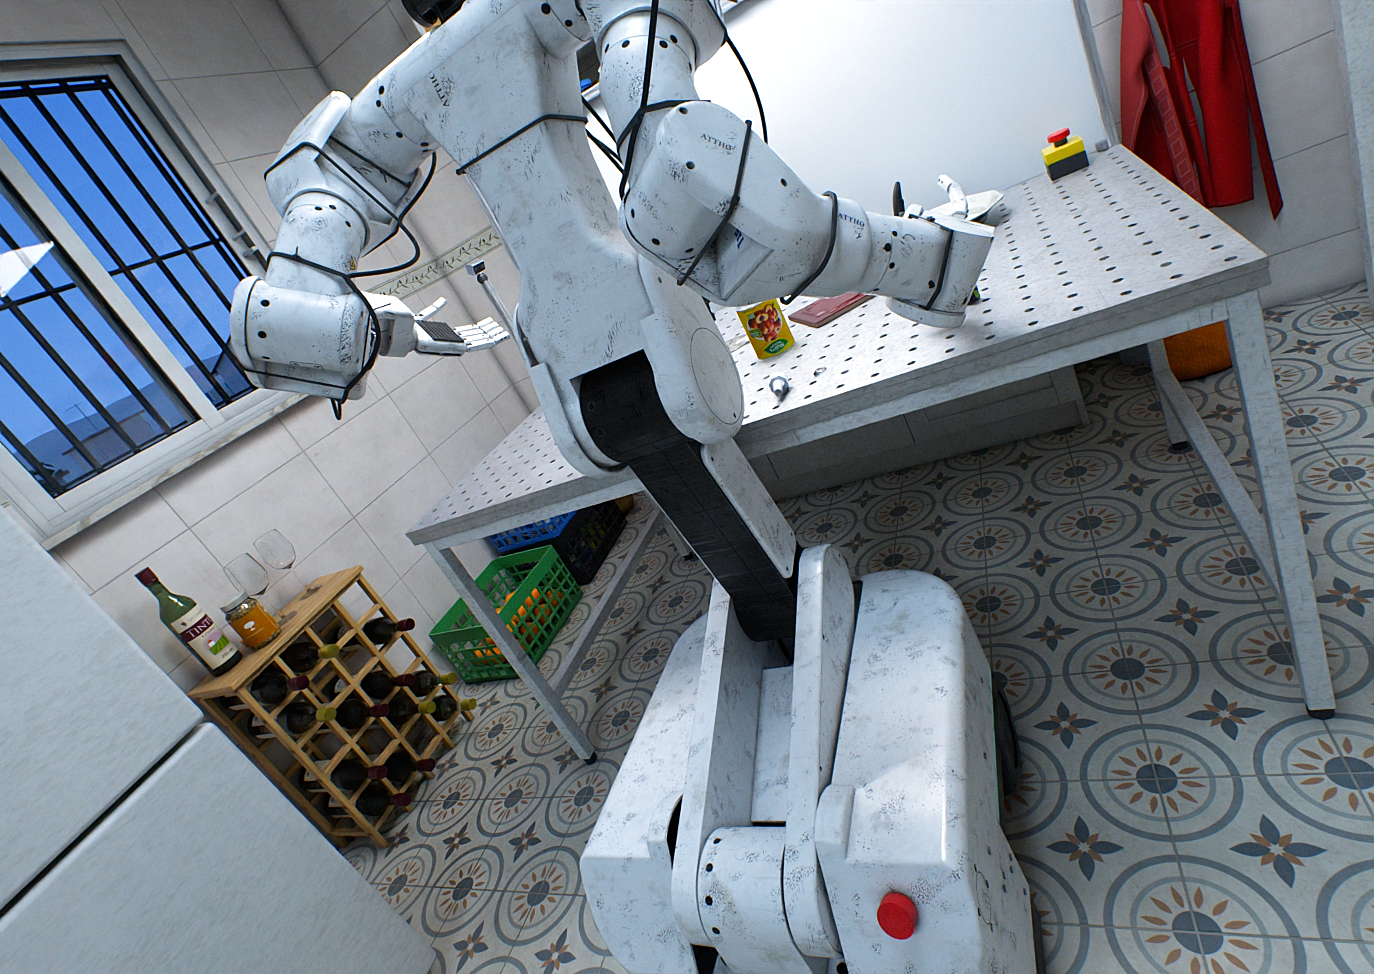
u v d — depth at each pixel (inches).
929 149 61.33
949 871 28.64
